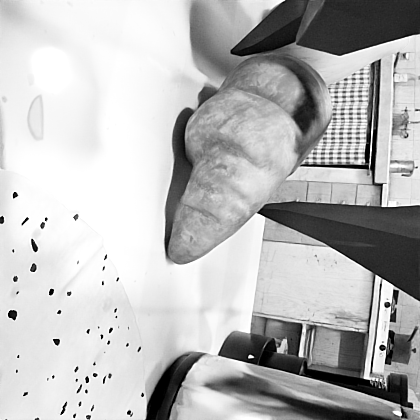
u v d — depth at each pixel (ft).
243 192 0.508
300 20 0.484
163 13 0.524
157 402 0.570
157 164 0.544
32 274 0.350
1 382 0.323
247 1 0.816
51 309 0.375
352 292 7.694
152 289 0.556
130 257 0.502
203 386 0.567
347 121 8.411
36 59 0.341
